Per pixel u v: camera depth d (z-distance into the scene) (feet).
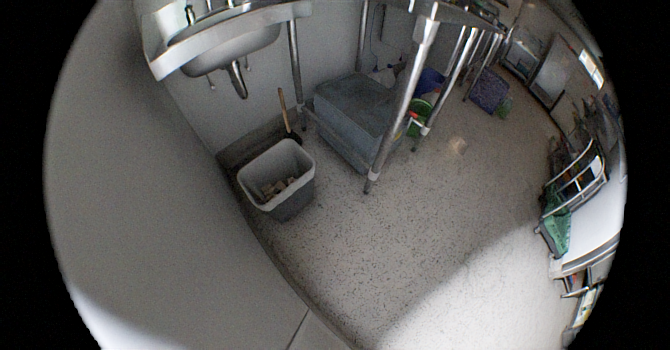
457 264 2.583
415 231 2.934
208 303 0.523
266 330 0.738
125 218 0.331
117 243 0.235
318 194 3.252
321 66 3.307
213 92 2.209
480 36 2.095
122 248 0.249
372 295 2.401
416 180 3.446
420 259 2.680
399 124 1.720
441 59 2.166
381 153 2.165
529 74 7.434
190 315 0.367
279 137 3.881
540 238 2.577
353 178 3.432
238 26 0.912
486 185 3.421
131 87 0.602
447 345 1.764
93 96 0.197
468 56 2.278
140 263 0.302
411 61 1.141
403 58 4.898
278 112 3.476
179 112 1.807
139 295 0.211
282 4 0.973
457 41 1.757
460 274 2.480
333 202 3.185
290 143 2.508
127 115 0.530
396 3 0.806
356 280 2.529
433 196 3.276
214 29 0.806
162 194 0.702
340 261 2.682
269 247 2.617
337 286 2.477
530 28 4.655
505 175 3.586
